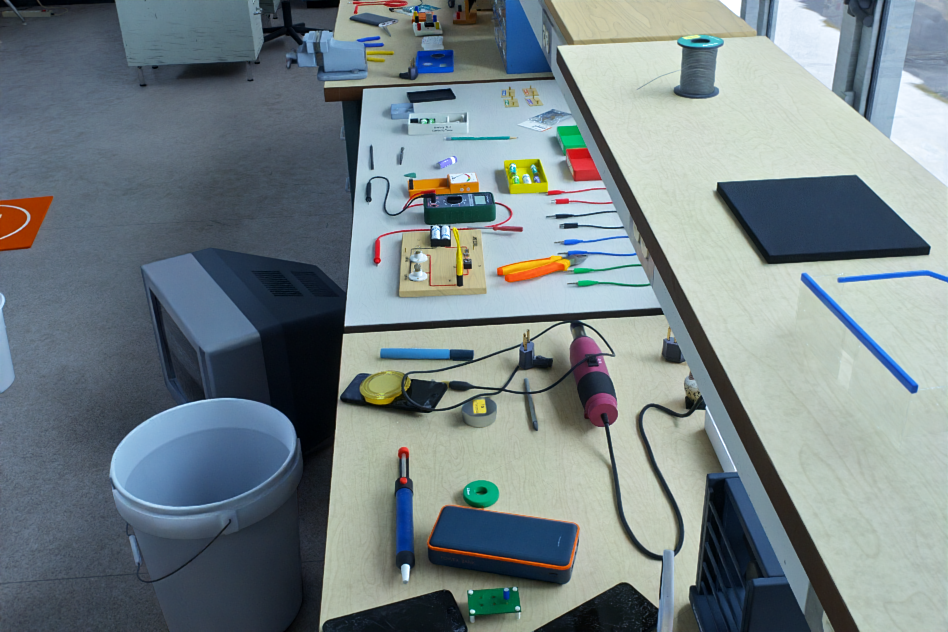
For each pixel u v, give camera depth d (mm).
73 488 2687
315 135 4964
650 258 1018
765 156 1002
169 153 4807
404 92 2577
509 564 1092
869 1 1355
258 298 2643
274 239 3964
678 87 1187
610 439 1281
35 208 4264
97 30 6841
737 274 793
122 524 2559
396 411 1378
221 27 5583
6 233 4057
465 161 2159
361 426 1351
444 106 2474
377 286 1688
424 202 1898
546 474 1254
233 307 2604
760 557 888
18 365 3221
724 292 768
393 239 1841
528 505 1205
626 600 1060
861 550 529
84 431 2905
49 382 3131
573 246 1795
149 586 2370
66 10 7360
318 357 2650
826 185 916
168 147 4877
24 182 4543
